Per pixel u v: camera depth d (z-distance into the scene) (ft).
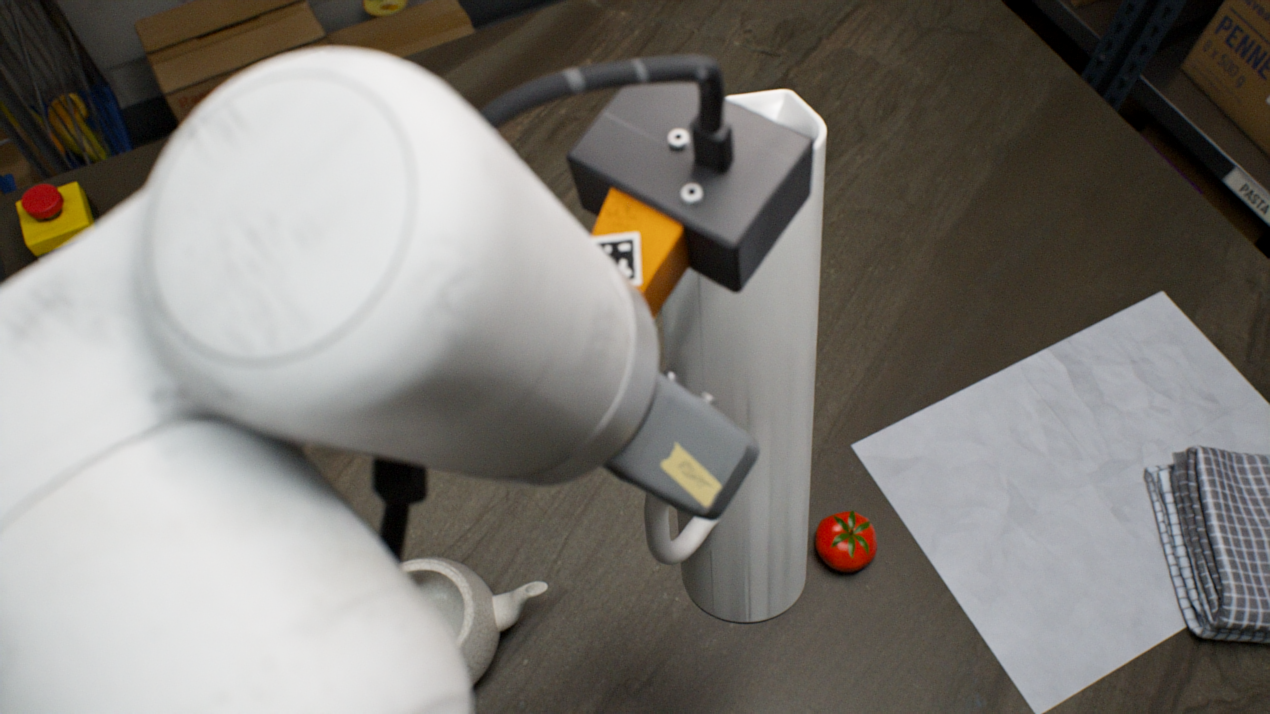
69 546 0.538
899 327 3.484
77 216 3.510
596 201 1.056
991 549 3.070
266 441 0.635
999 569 3.037
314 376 0.531
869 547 2.939
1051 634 2.937
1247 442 3.256
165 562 0.536
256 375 0.538
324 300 0.528
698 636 2.934
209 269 0.553
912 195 3.786
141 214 0.588
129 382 0.586
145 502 0.556
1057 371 3.392
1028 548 3.072
